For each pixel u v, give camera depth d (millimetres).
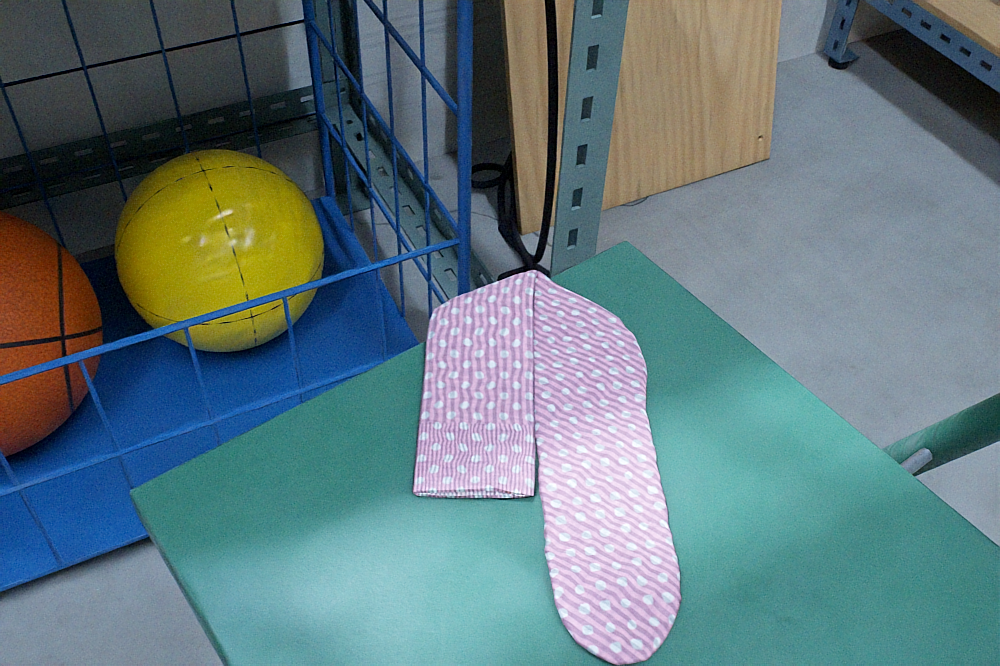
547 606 453
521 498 493
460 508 488
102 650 891
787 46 1588
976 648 445
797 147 1445
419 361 554
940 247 1302
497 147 1425
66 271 906
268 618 445
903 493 502
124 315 1113
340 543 473
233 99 1201
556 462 503
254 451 508
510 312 561
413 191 1124
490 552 472
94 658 886
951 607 459
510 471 496
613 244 1288
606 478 497
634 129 1288
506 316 560
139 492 489
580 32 613
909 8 1410
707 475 506
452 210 1325
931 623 453
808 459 515
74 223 1216
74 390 913
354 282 1159
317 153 1311
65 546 910
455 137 1400
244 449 509
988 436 500
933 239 1312
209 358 1072
